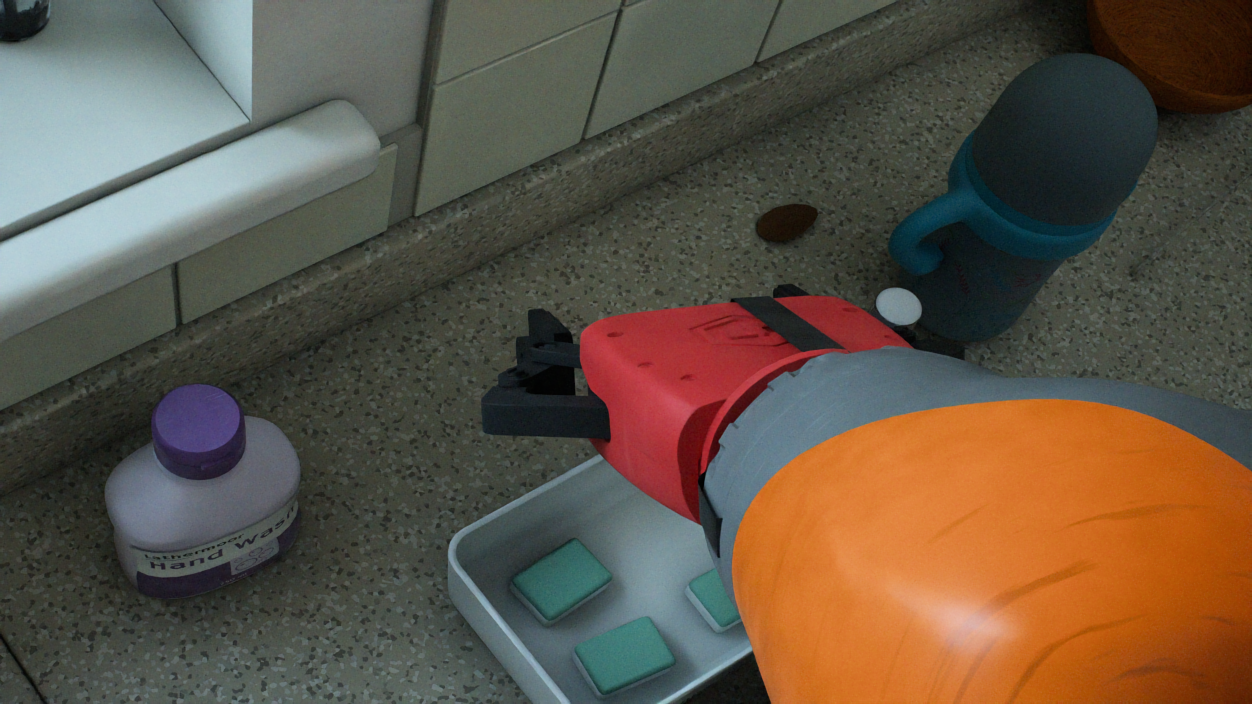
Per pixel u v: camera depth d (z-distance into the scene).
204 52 0.639
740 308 0.612
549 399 0.586
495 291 0.829
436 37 0.655
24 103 0.621
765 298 0.621
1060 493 0.353
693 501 0.532
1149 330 0.886
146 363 0.711
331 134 0.641
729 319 0.597
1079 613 0.328
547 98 0.747
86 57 0.637
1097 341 0.877
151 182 0.618
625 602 0.754
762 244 0.870
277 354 0.779
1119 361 0.873
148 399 0.737
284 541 0.721
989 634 0.329
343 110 0.648
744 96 0.852
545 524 0.760
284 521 0.706
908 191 0.905
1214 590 0.337
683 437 0.525
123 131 0.622
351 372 0.793
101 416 0.724
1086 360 0.869
